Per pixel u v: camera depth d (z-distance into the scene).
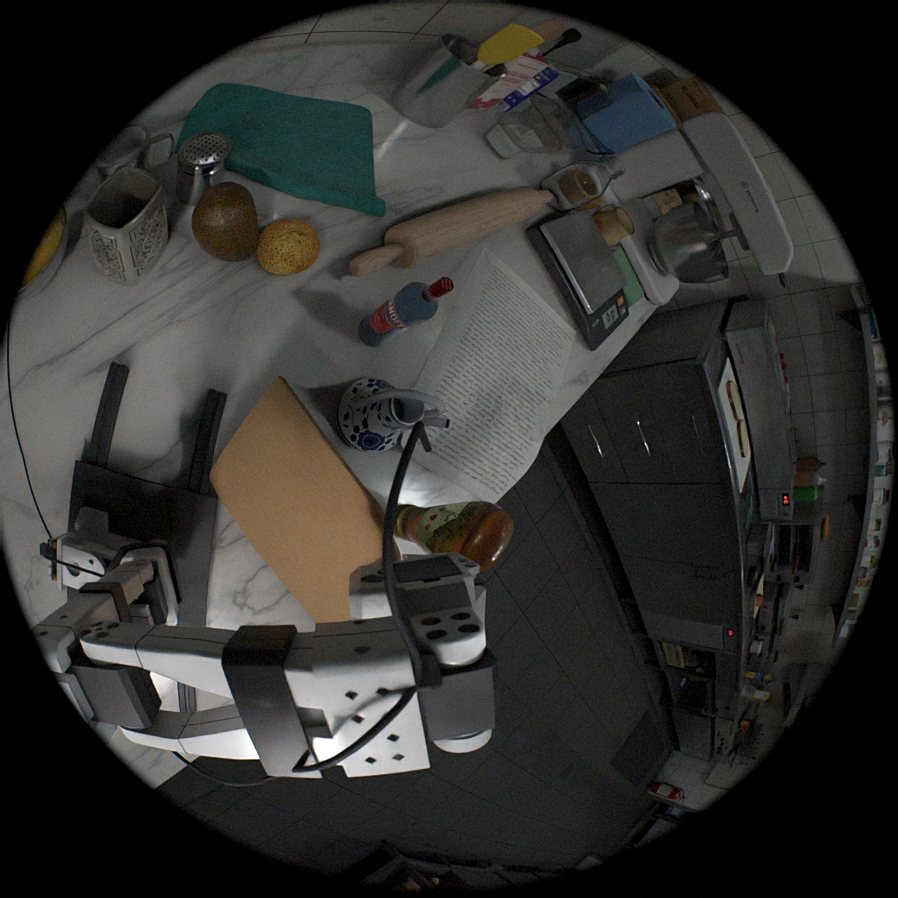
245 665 0.097
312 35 0.283
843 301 0.909
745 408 1.285
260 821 0.968
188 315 0.343
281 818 1.024
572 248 0.612
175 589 0.258
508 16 0.365
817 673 1.734
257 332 0.386
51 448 0.252
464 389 0.528
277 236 0.362
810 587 1.693
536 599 1.819
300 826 1.059
